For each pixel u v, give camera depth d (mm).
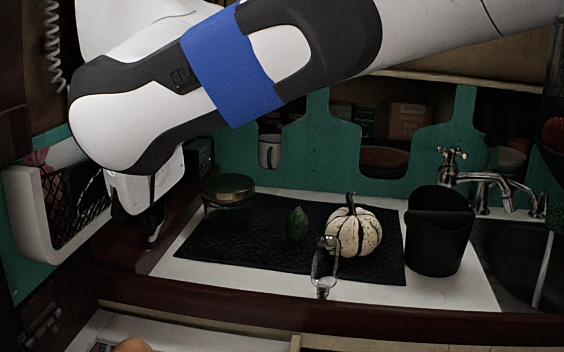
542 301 886
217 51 240
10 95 421
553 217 877
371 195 1044
